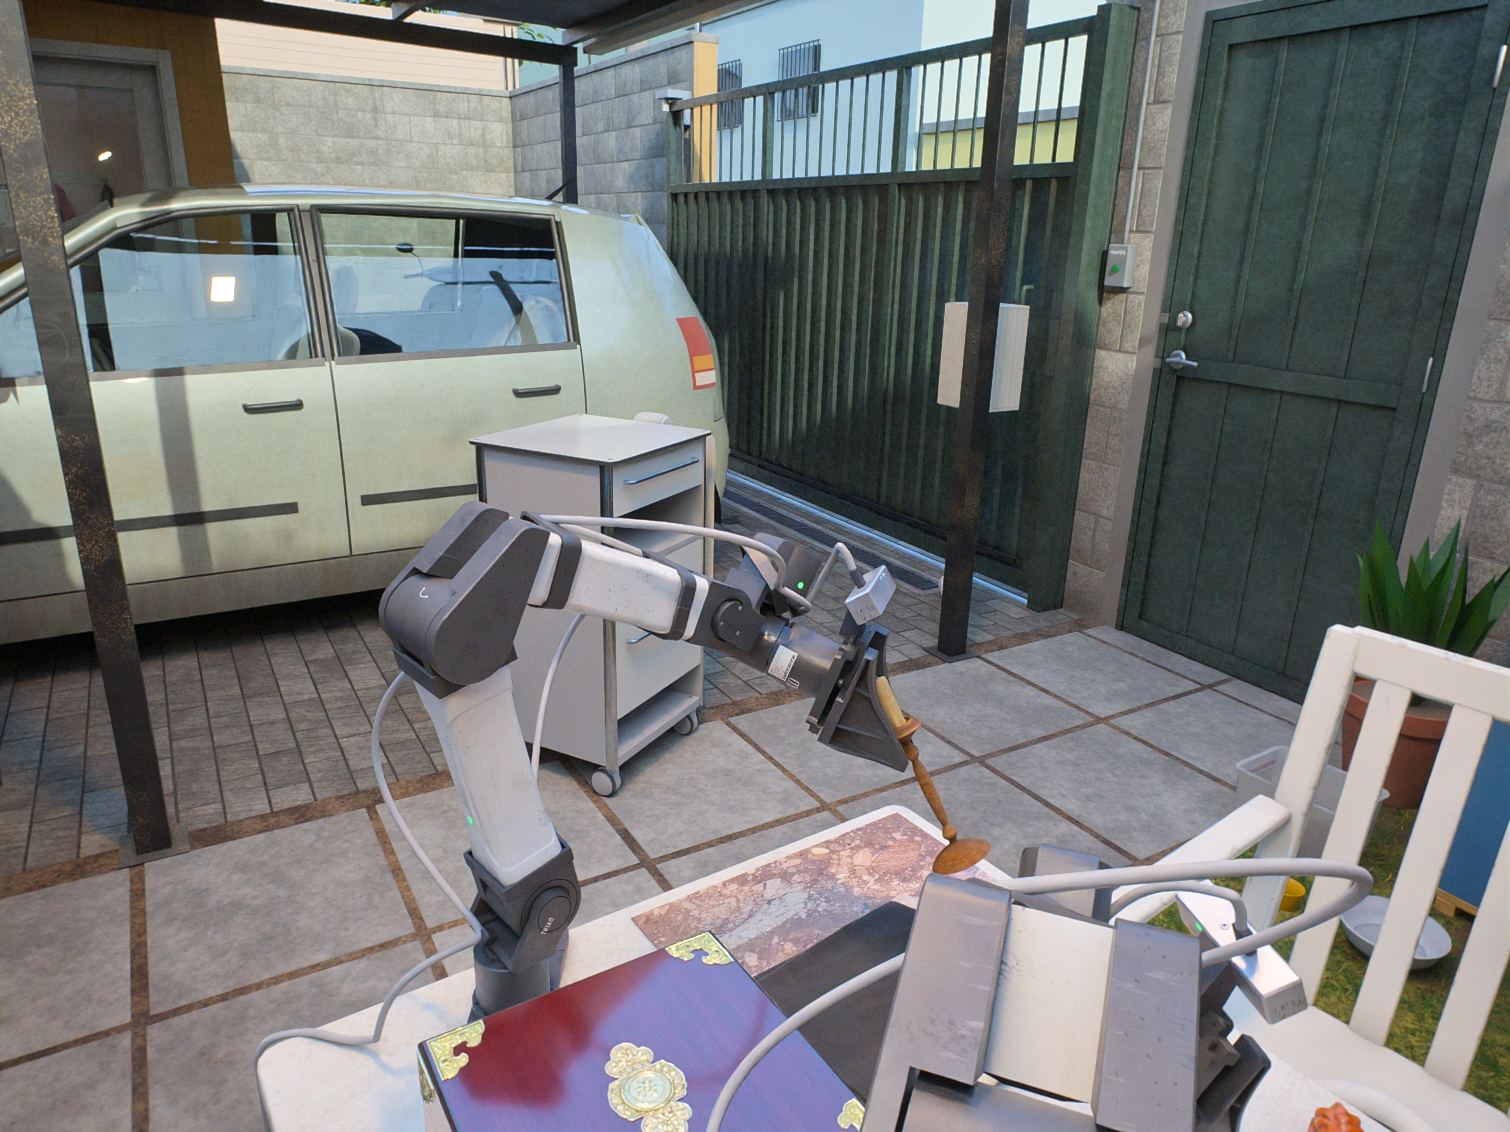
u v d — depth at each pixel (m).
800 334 5.100
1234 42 3.028
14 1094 1.642
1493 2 2.456
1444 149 2.605
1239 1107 0.601
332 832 2.366
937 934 0.334
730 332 5.703
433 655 0.687
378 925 2.057
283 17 4.878
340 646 3.410
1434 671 1.177
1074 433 3.688
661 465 2.452
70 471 1.988
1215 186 3.162
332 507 3.207
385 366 3.196
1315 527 3.038
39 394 2.751
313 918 2.073
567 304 3.500
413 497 3.323
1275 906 1.308
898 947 0.938
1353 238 2.828
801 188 4.916
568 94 5.649
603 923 0.991
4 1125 1.586
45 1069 1.692
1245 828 1.249
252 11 4.809
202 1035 1.770
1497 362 2.552
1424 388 2.699
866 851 1.114
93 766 2.630
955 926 0.336
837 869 1.081
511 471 2.398
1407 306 2.733
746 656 0.941
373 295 8.368
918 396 4.360
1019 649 3.518
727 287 5.647
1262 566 3.204
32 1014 1.807
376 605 3.783
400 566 3.399
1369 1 2.693
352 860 2.264
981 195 3.010
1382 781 1.222
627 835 2.389
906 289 4.352
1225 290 3.182
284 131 7.718
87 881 2.172
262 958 1.957
